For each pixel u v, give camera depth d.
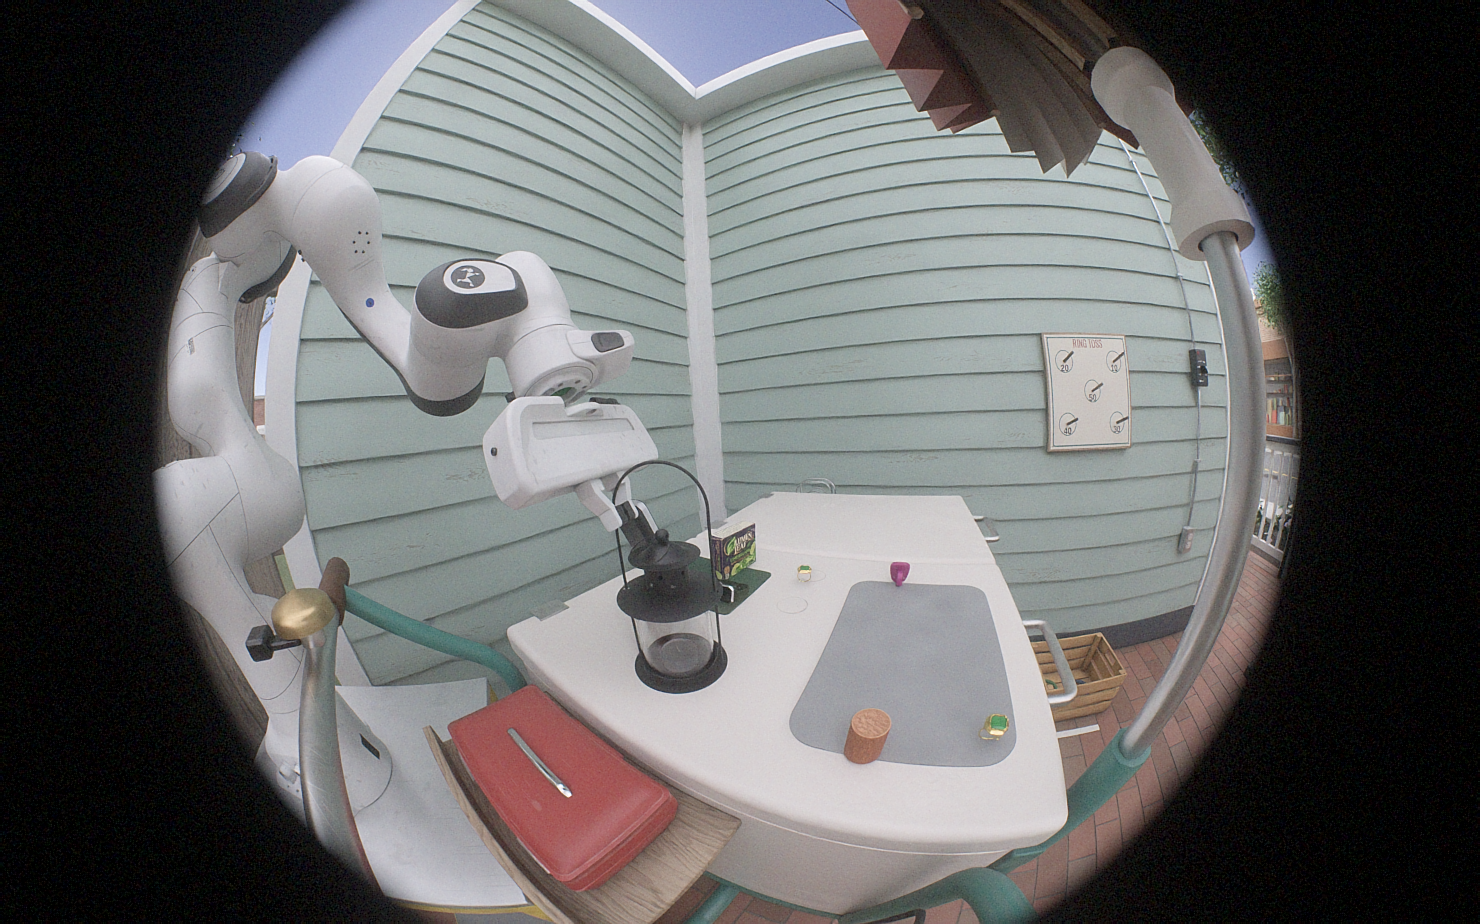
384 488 0.463
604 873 0.061
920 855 0.060
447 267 0.184
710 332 1.513
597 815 0.102
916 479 1.102
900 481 1.135
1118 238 0.467
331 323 0.319
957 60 0.106
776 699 0.226
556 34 0.554
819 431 1.300
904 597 0.354
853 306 1.169
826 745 0.164
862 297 1.149
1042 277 0.744
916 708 0.177
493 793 0.092
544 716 0.189
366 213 0.132
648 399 1.282
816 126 1.108
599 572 1.022
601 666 0.272
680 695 0.237
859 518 0.700
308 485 0.284
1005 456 0.915
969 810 0.066
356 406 0.406
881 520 0.666
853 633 0.305
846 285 1.181
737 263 1.420
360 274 0.163
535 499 0.204
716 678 0.259
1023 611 0.850
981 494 0.971
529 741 0.156
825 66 0.933
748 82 1.103
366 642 0.331
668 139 1.334
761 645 0.310
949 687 0.186
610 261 1.086
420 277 0.511
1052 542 0.794
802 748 0.167
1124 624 0.505
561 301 0.291
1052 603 0.768
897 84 0.828
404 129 0.305
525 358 0.250
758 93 1.192
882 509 0.741
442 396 0.245
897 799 0.099
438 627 0.521
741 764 0.157
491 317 0.219
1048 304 0.753
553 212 0.841
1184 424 0.376
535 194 0.771
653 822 0.111
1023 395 0.856
